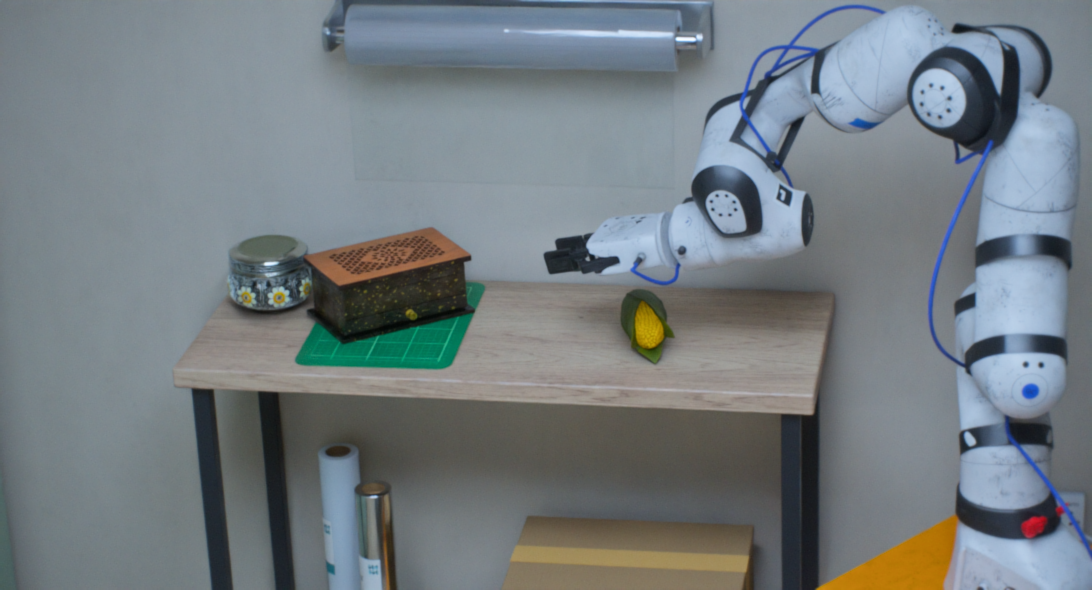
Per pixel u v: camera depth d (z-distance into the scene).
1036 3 3.571
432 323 3.723
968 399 3.233
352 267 3.695
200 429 3.670
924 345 3.798
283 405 4.028
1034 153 3.045
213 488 3.704
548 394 3.533
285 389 3.603
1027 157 3.048
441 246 3.751
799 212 3.361
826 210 3.743
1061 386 3.088
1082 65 3.593
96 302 4.016
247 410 4.043
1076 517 3.848
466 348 3.645
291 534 4.116
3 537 4.151
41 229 3.983
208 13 3.795
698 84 3.703
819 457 3.861
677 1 3.654
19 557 4.225
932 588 3.329
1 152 3.944
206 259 3.953
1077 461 3.826
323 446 4.043
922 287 3.763
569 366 3.577
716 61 3.685
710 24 3.656
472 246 3.865
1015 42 3.099
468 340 3.670
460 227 3.857
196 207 3.921
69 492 4.159
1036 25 3.583
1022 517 3.215
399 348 3.648
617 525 3.901
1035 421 3.216
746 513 3.957
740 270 3.803
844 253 3.764
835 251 3.765
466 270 3.882
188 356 3.657
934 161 3.686
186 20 3.805
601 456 3.964
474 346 3.650
